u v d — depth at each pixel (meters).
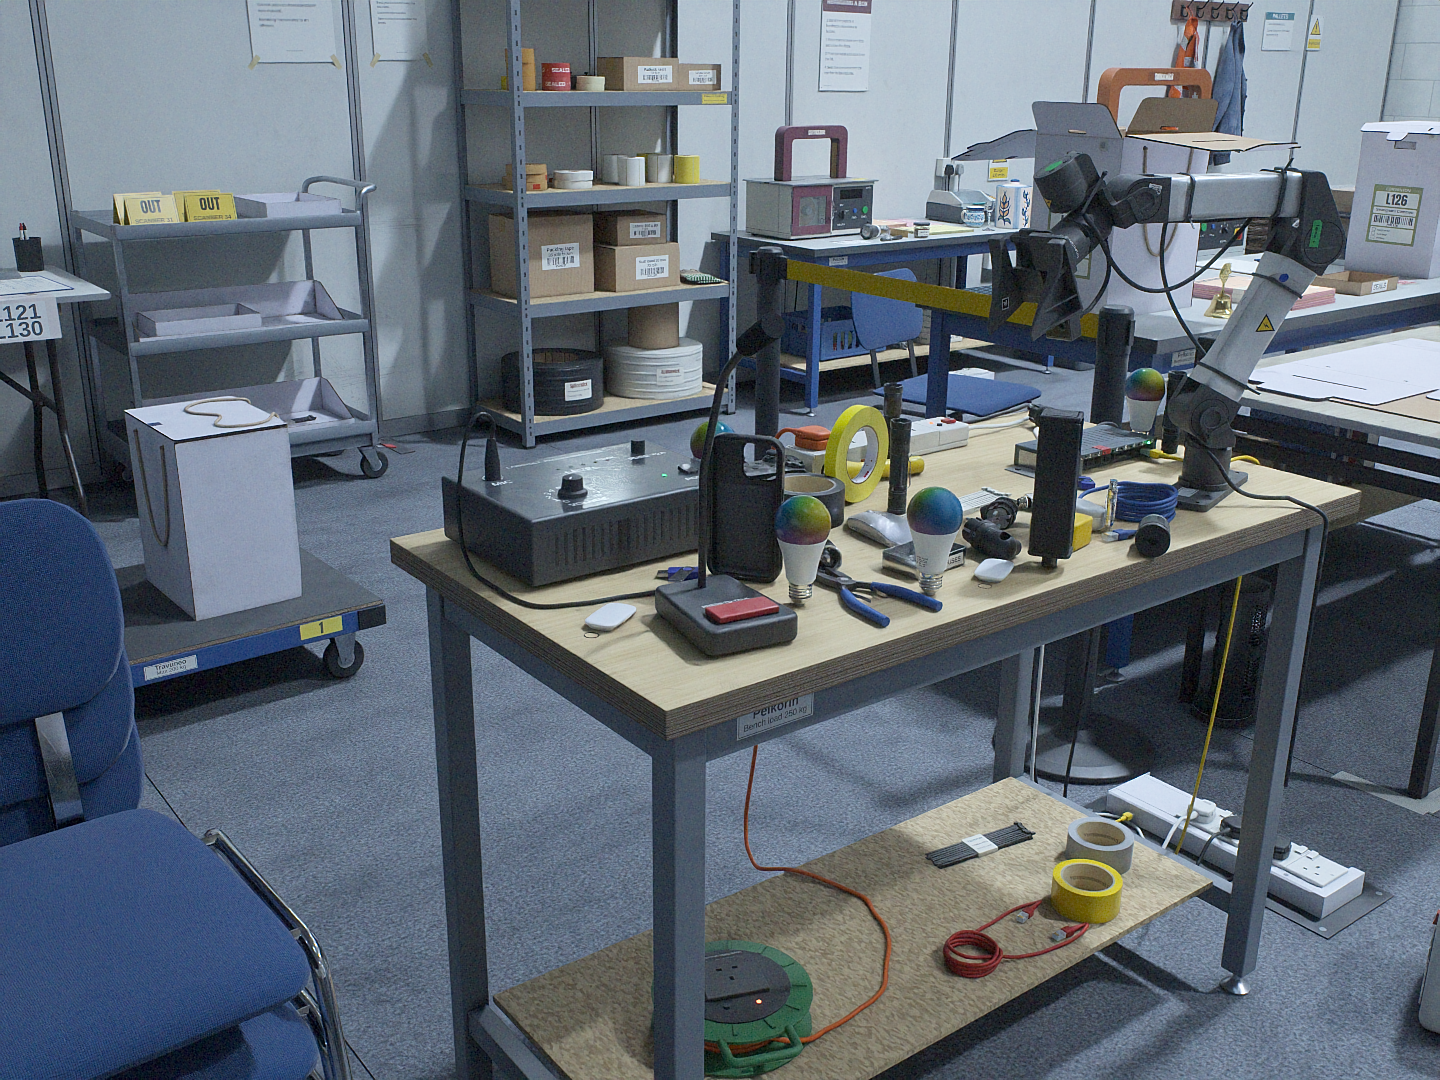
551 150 5.559
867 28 6.363
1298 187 1.799
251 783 2.839
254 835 2.650
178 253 4.795
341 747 2.992
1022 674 2.482
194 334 4.417
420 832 2.667
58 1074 1.117
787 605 1.527
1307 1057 2.088
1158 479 2.011
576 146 5.623
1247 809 2.140
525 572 1.557
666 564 1.647
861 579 1.606
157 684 3.282
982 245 6.215
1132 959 2.312
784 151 5.831
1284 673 2.044
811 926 2.084
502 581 1.587
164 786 2.824
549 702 3.214
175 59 4.628
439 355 5.496
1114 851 2.206
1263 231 8.169
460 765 1.795
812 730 3.094
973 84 6.869
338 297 5.183
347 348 5.256
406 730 3.072
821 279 3.401
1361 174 4.057
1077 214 1.789
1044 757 2.929
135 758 1.558
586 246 5.348
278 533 3.203
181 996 1.194
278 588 3.239
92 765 1.509
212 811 2.732
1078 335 1.820
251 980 1.222
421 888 2.487
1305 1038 2.129
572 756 2.965
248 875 1.430
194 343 4.354
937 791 2.840
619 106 5.695
